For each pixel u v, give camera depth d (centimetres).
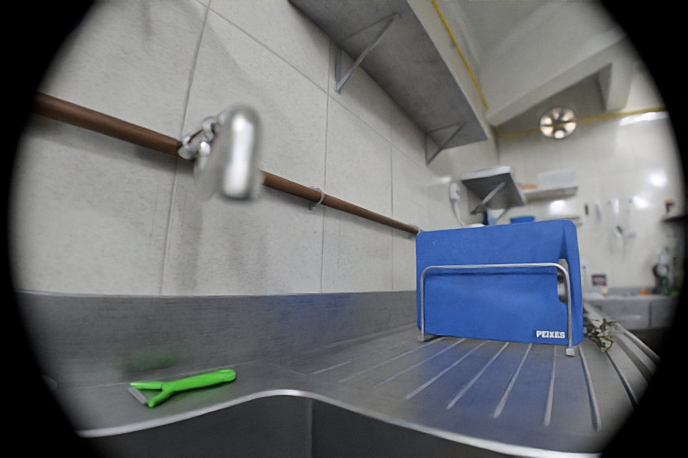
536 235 58.9
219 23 48.4
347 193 75.0
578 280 53.0
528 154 289.1
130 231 35.7
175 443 24.5
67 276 29.5
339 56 76.8
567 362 45.8
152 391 30.3
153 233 38.1
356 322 69.9
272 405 33.4
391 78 90.3
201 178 27.5
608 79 211.5
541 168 279.9
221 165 16.0
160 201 39.2
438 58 80.6
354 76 83.1
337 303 64.9
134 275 35.6
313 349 56.2
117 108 35.1
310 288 61.3
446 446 23.8
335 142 72.9
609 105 239.2
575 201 257.7
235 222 48.6
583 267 242.9
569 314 51.0
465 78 208.2
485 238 65.1
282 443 32.7
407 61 82.5
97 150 33.1
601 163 247.6
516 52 226.4
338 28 71.3
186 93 43.1
